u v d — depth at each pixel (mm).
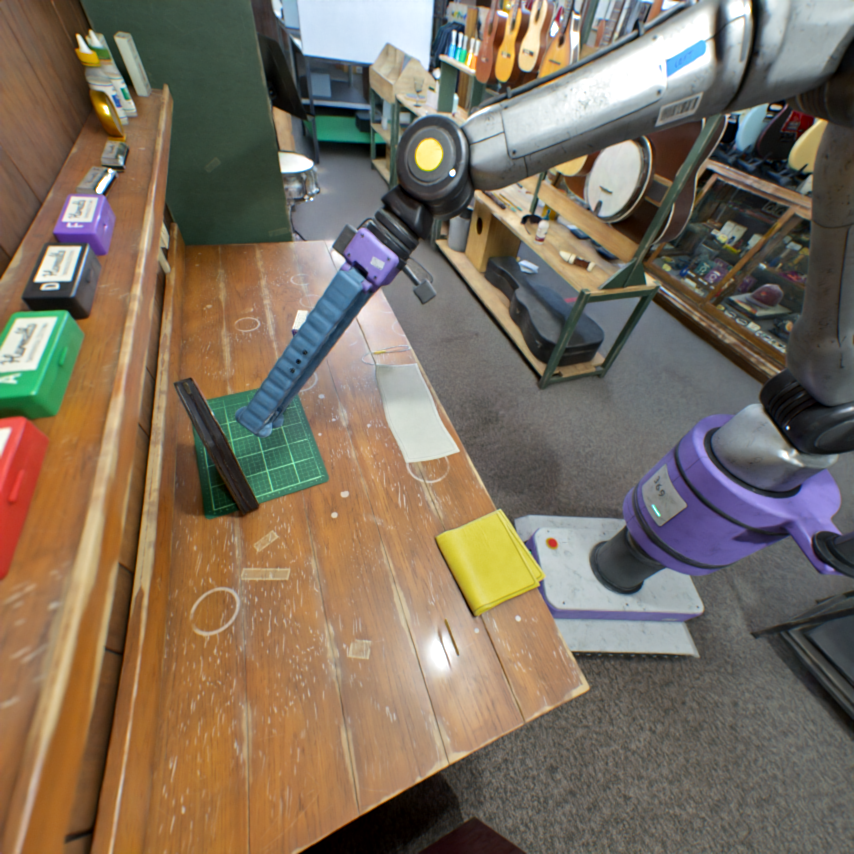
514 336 2485
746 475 793
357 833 1040
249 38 1019
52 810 178
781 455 741
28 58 606
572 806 1123
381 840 1038
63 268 395
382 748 491
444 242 3290
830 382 617
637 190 1625
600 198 1771
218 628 557
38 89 609
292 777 466
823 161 443
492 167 415
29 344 321
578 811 1119
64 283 379
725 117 1536
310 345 488
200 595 582
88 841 382
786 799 1204
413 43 4023
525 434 2064
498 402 2203
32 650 211
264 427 555
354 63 3997
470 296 2942
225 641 547
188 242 1298
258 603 584
